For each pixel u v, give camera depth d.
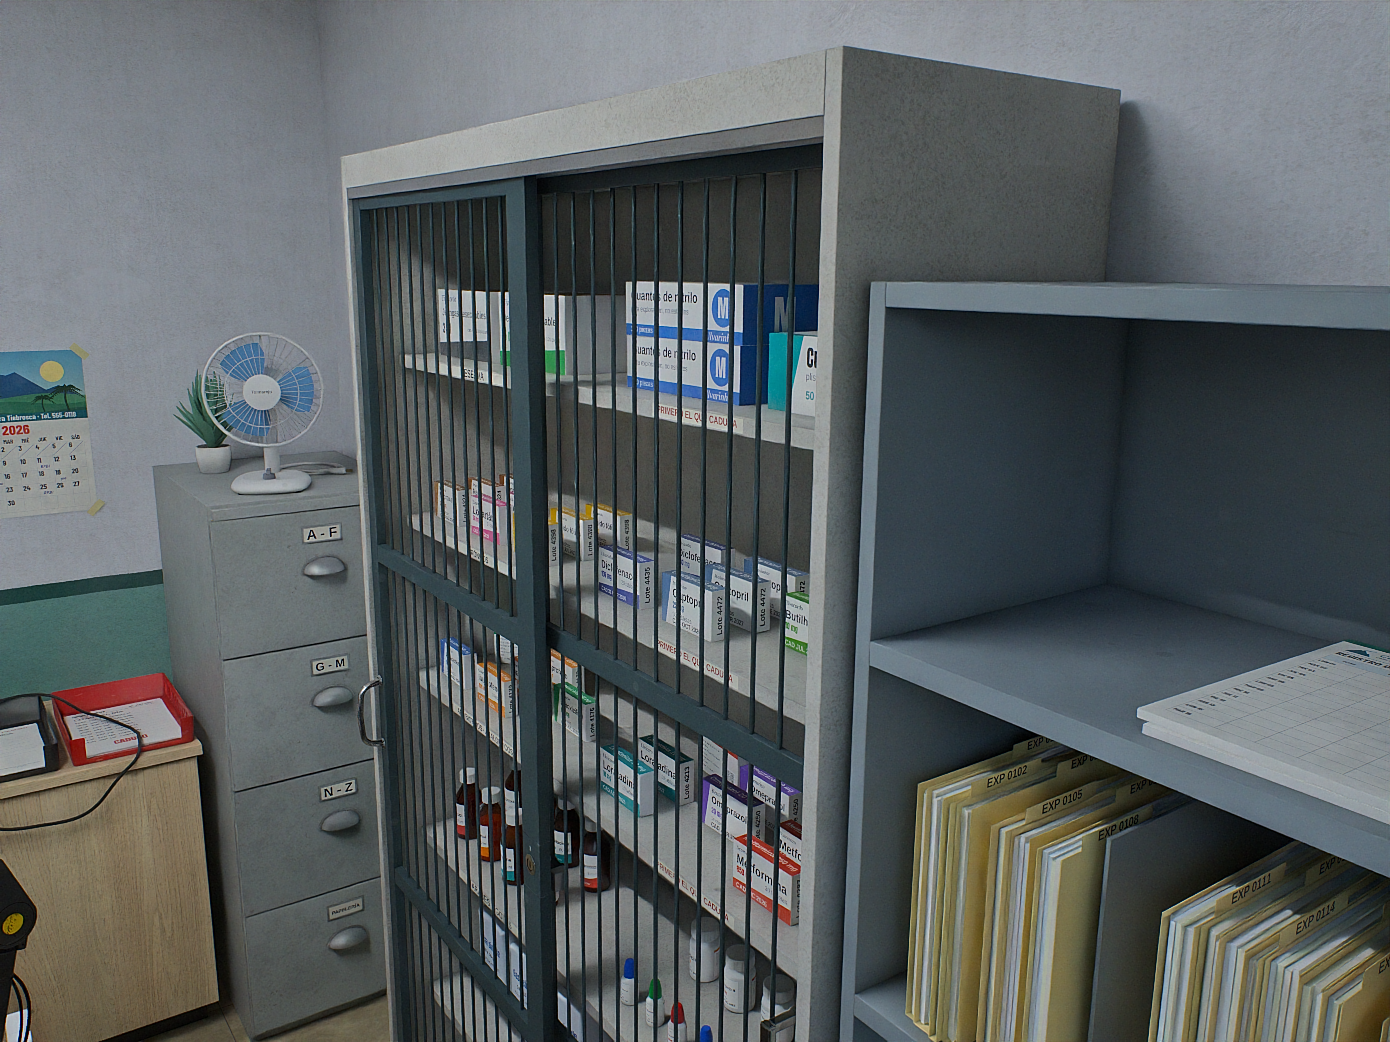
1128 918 0.865
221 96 2.848
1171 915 0.775
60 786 2.451
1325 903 0.759
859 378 0.950
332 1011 2.815
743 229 1.556
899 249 0.950
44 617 2.829
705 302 1.139
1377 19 0.908
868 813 0.999
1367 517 0.933
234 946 2.740
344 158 1.819
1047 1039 0.868
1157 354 1.071
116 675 2.951
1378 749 0.717
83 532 2.845
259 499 2.493
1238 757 0.720
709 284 1.271
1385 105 0.911
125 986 2.608
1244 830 0.949
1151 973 0.901
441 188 1.545
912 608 0.984
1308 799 0.678
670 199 1.690
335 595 2.595
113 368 2.817
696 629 1.344
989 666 0.901
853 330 0.936
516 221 1.374
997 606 1.052
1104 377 1.083
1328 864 0.820
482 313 1.776
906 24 1.312
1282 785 0.697
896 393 0.925
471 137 1.430
